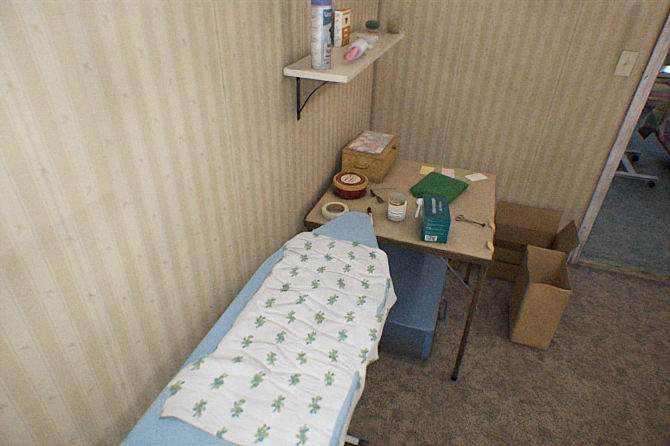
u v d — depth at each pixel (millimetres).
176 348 1125
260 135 1335
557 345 2191
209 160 1097
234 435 822
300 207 1806
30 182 660
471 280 2595
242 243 1363
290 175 1632
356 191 1911
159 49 858
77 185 738
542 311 2050
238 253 1350
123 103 798
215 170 1132
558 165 2496
